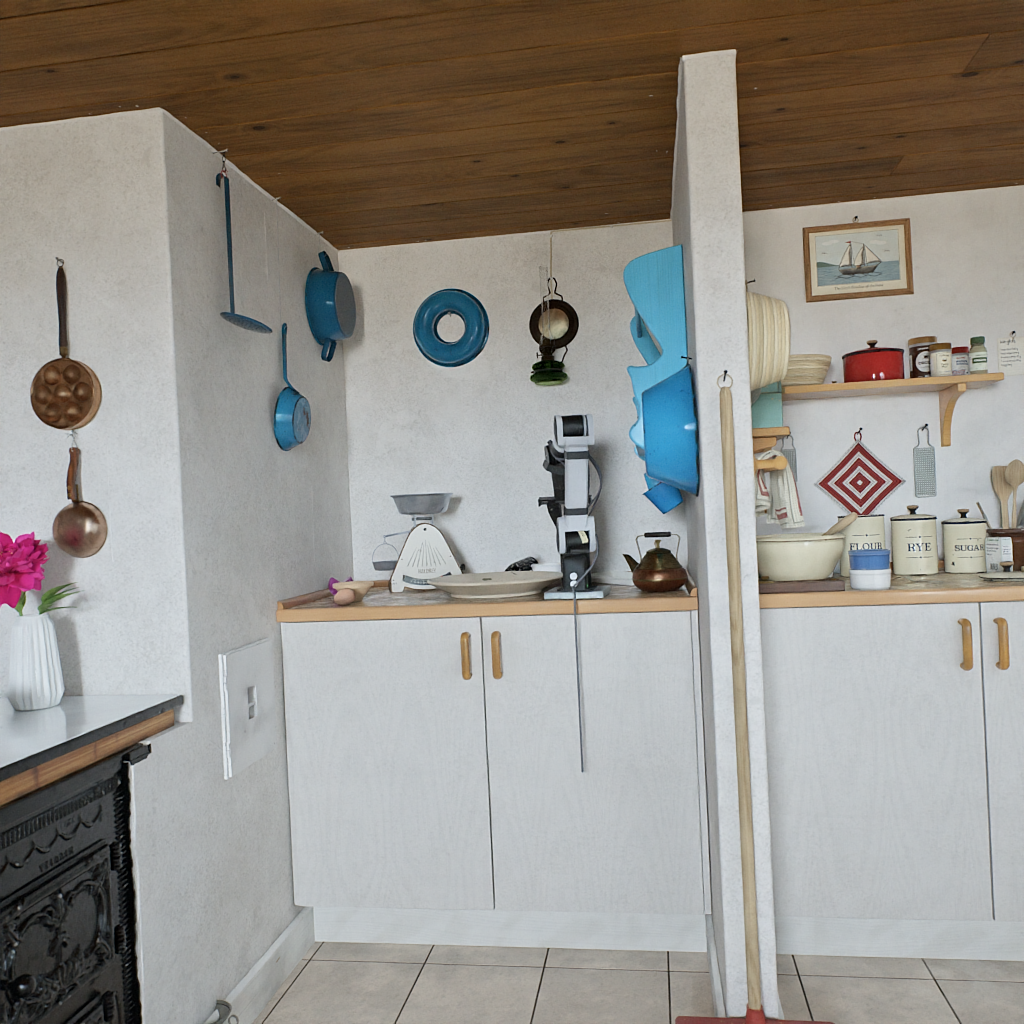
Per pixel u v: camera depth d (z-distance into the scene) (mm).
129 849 1621
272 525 2275
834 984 2058
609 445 2745
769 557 2212
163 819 1723
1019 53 1776
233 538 2061
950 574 2358
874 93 1922
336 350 2810
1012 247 2563
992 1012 1919
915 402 2608
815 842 2090
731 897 1730
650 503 2728
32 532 1772
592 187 2409
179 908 1766
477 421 2807
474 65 1720
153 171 1840
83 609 1877
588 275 2748
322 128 1964
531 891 2194
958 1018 1906
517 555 2792
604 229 2739
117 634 1865
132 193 1848
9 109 1810
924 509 2608
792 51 1725
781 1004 1987
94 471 1870
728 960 1733
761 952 1724
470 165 2215
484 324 2767
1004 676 2023
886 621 2060
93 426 1869
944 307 2592
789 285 2658
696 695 2134
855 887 2078
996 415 2574
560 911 2184
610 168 2279
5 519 1903
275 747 2196
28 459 1893
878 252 2609
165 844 1726
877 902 2071
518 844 2198
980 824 2035
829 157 2275
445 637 2219
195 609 1878
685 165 1809
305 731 2278
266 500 2247
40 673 1741
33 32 1535
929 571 2369
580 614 2168
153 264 1842
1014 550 2351
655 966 2176
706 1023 1697
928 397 2602
